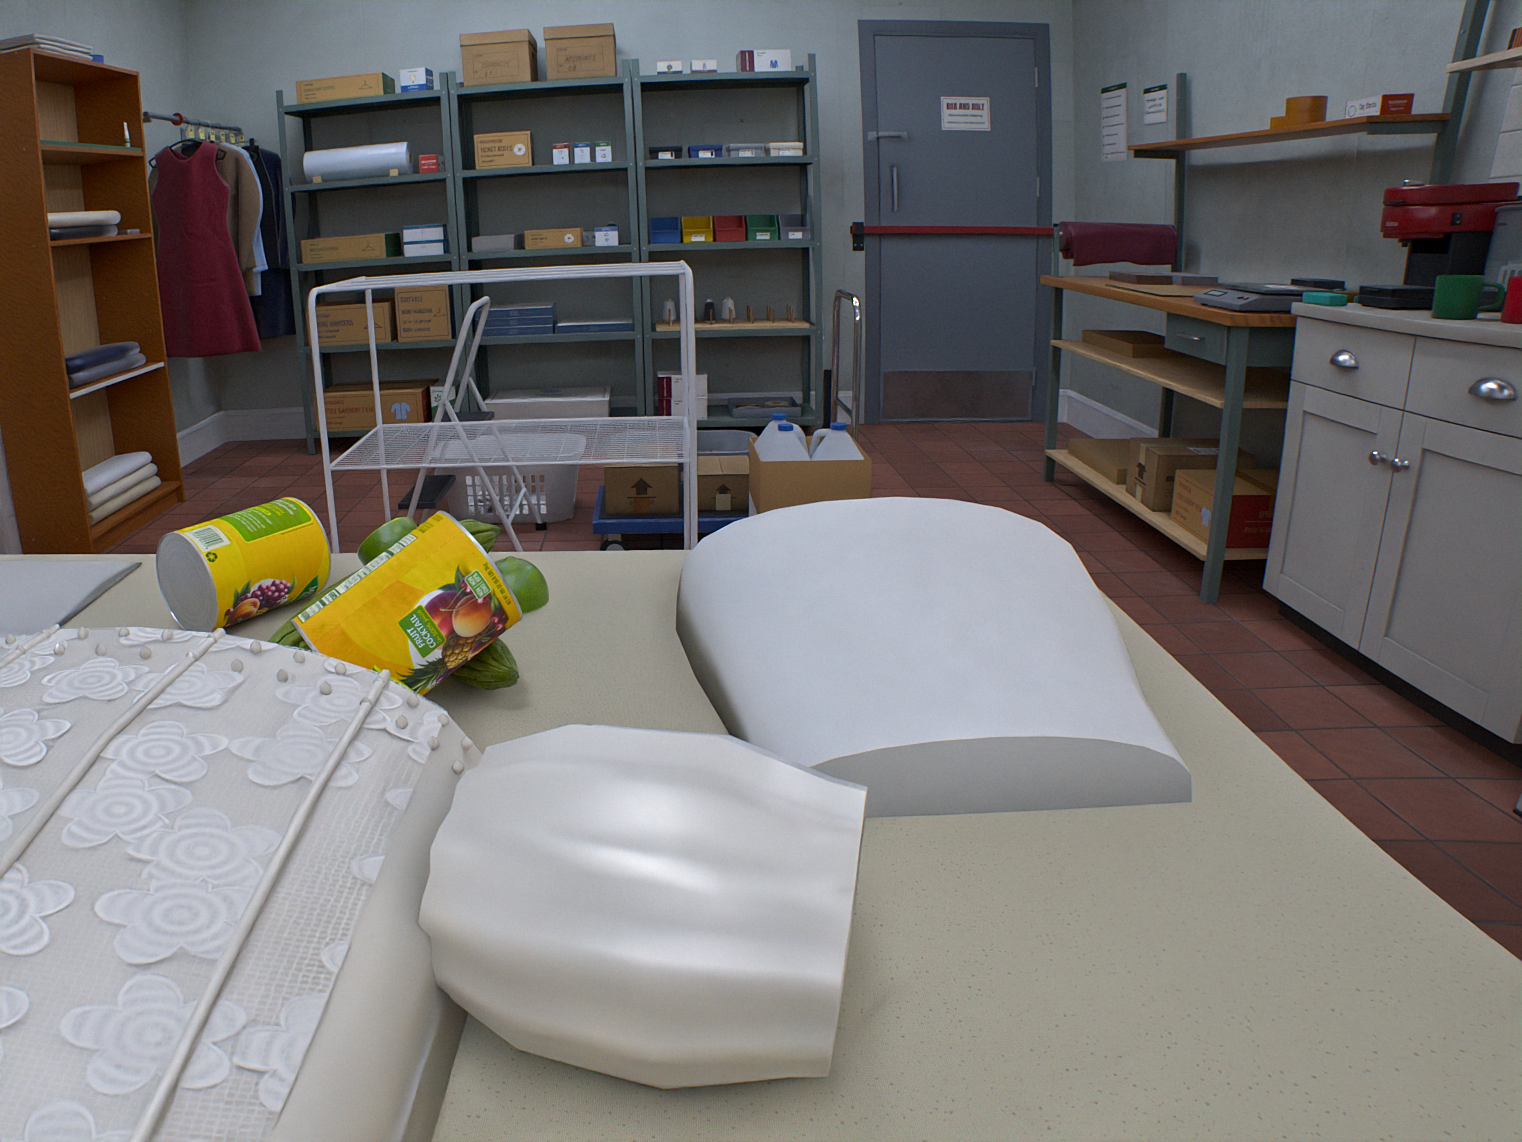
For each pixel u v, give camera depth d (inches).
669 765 12.19
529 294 207.59
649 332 189.04
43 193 131.05
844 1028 12.35
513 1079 12.08
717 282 201.11
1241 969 12.12
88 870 10.65
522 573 27.69
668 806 11.52
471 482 162.56
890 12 180.60
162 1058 8.82
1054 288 146.51
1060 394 195.02
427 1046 11.53
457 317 193.73
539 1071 12.18
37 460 142.20
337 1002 10.26
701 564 24.91
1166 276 129.77
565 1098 11.70
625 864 11.03
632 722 21.29
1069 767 16.27
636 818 11.59
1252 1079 10.44
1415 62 90.72
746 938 10.54
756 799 11.52
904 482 159.78
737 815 11.32
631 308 205.24
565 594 28.81
